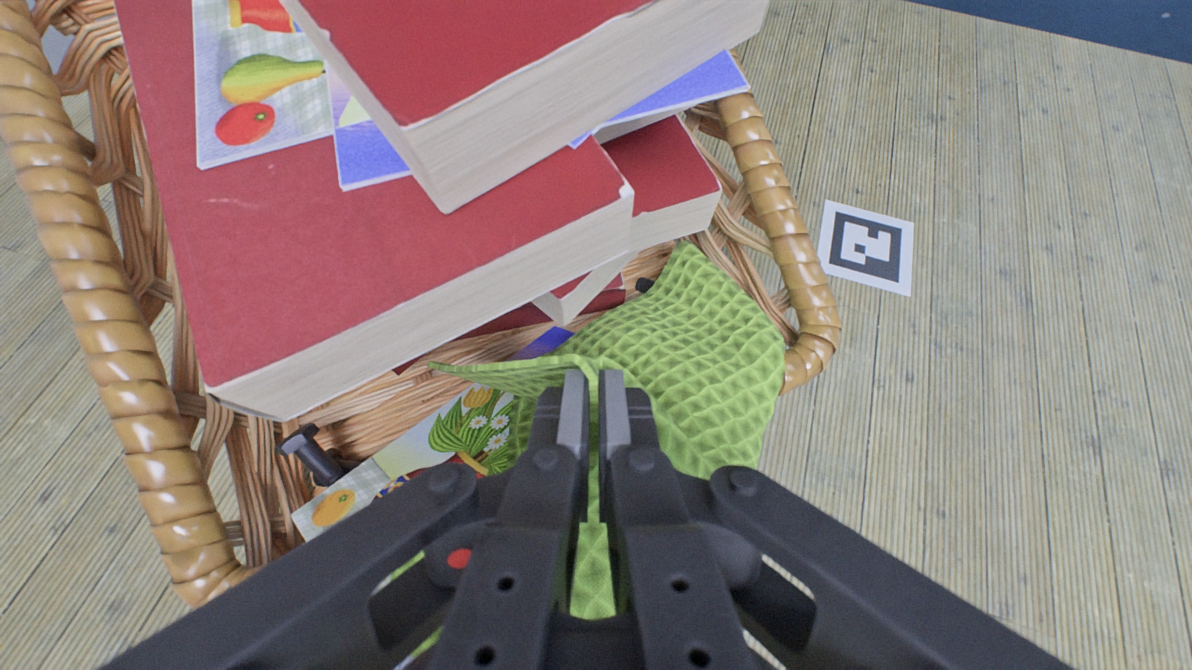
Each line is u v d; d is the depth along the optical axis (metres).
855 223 0.328
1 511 0.237
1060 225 0.333
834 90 0.384
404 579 0.087
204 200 0.119
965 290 0.309
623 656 0.057
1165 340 0.298
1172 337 0.299
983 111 0.379
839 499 0.252
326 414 0.253
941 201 0.339
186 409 0.194
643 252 0.304
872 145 0.360
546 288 0.135
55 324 0.279
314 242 0.113
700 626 0.054
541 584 0.059
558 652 0.057
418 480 0.084
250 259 0.112
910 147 0.360
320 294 0.108
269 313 0.106
